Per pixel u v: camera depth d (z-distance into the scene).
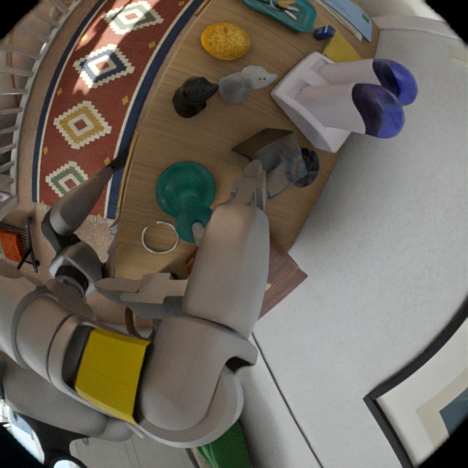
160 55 0.641
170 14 0.486
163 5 0.426
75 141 0.718
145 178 0.276
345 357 0.271
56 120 0.597
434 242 0.178
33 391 0.067
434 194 0.182
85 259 0.364
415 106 0.190
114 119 0.754
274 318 0.480
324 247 0.393
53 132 0.623
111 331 0.085
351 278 0.317
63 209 0.331
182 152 0.275
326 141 0.273
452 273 0.137
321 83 0.227
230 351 0.072
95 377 0.055
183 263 0.387
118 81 0.645
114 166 0.839
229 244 0.100
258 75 0.156
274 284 0.311
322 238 0.403
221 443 0.317
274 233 0.424
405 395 0.121
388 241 0.261
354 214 0.337
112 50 0.518
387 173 0.273
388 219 0.267
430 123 0.168
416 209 0.215
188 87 0.145
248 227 0.106
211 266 0.097
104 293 0.126
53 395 0.094
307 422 0.263
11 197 0.605
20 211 0.715
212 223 0.114
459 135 0.111
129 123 0.798
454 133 0.121
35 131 0.554
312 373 0.321
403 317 0.200
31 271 0.933
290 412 0.313
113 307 1.404
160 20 0.496
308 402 0.292
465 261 0.116
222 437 0.338
